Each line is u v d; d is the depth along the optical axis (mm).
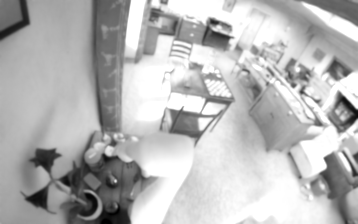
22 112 295
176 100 2650
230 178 1815
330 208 1659
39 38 317
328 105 4274
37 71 343
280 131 2116
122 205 695
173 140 293
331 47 4488
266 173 1993
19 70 264
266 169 2048
